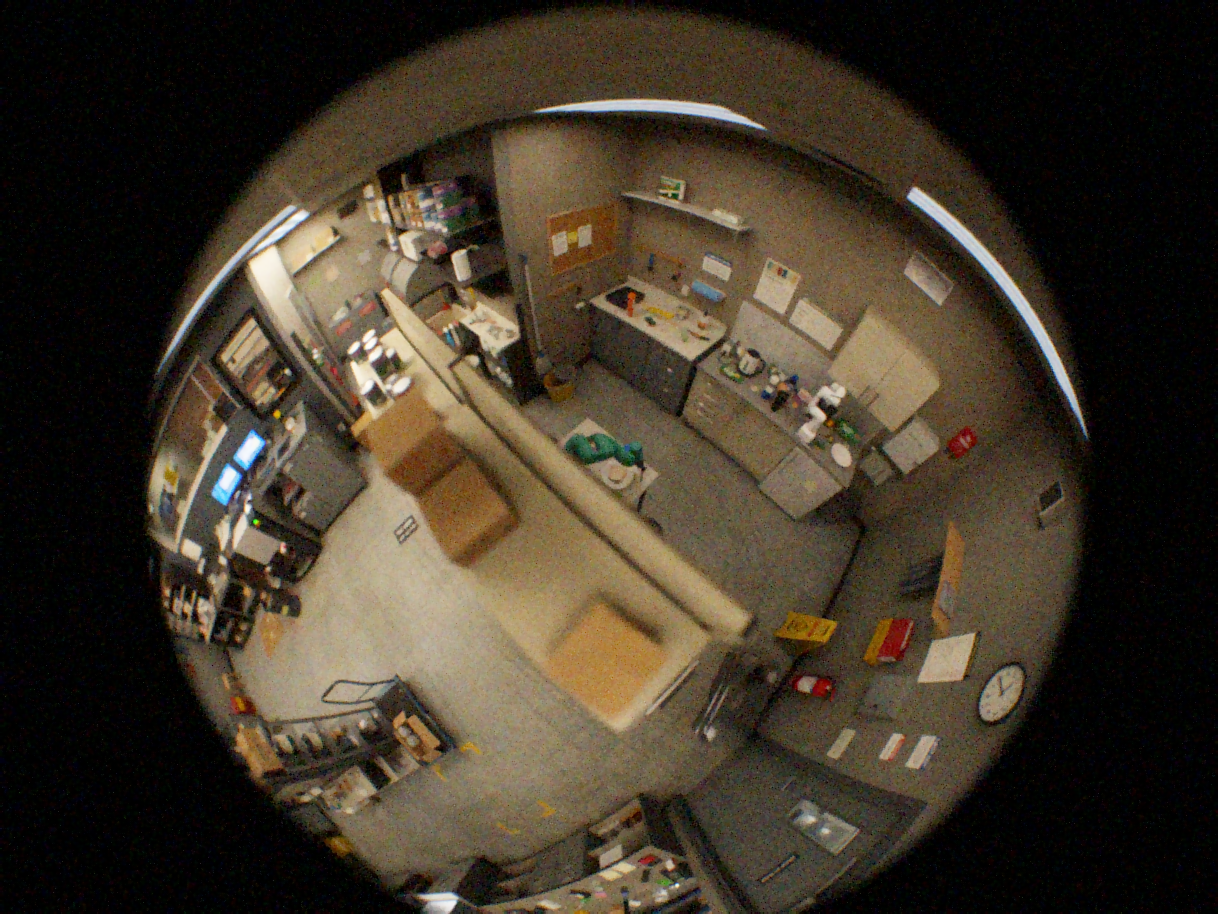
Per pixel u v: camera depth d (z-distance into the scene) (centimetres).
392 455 72.1
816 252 149.3
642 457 195.5
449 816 127.3
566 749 187.2
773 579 261.1
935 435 154.8
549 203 166.5
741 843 73.1
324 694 107.6
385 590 233.5
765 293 208.8
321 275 233.4
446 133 74.9
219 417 96.8
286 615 176.6
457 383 102.4
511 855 110.5
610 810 156.4
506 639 228.8
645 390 335.6
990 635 47.3
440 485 83.8
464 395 109.3
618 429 323.6
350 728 121.2
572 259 228.7
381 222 203.3
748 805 107.4
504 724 193.0
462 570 86.6
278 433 171.3
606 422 326.8
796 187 117.8
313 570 226.7
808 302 185.7
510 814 143.7
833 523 287.9
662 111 76.5
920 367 123.2
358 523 259.5
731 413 264.3
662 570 77.9
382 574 240.0
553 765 178.2
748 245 185.1
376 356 110.5
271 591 160.7
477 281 182.5
